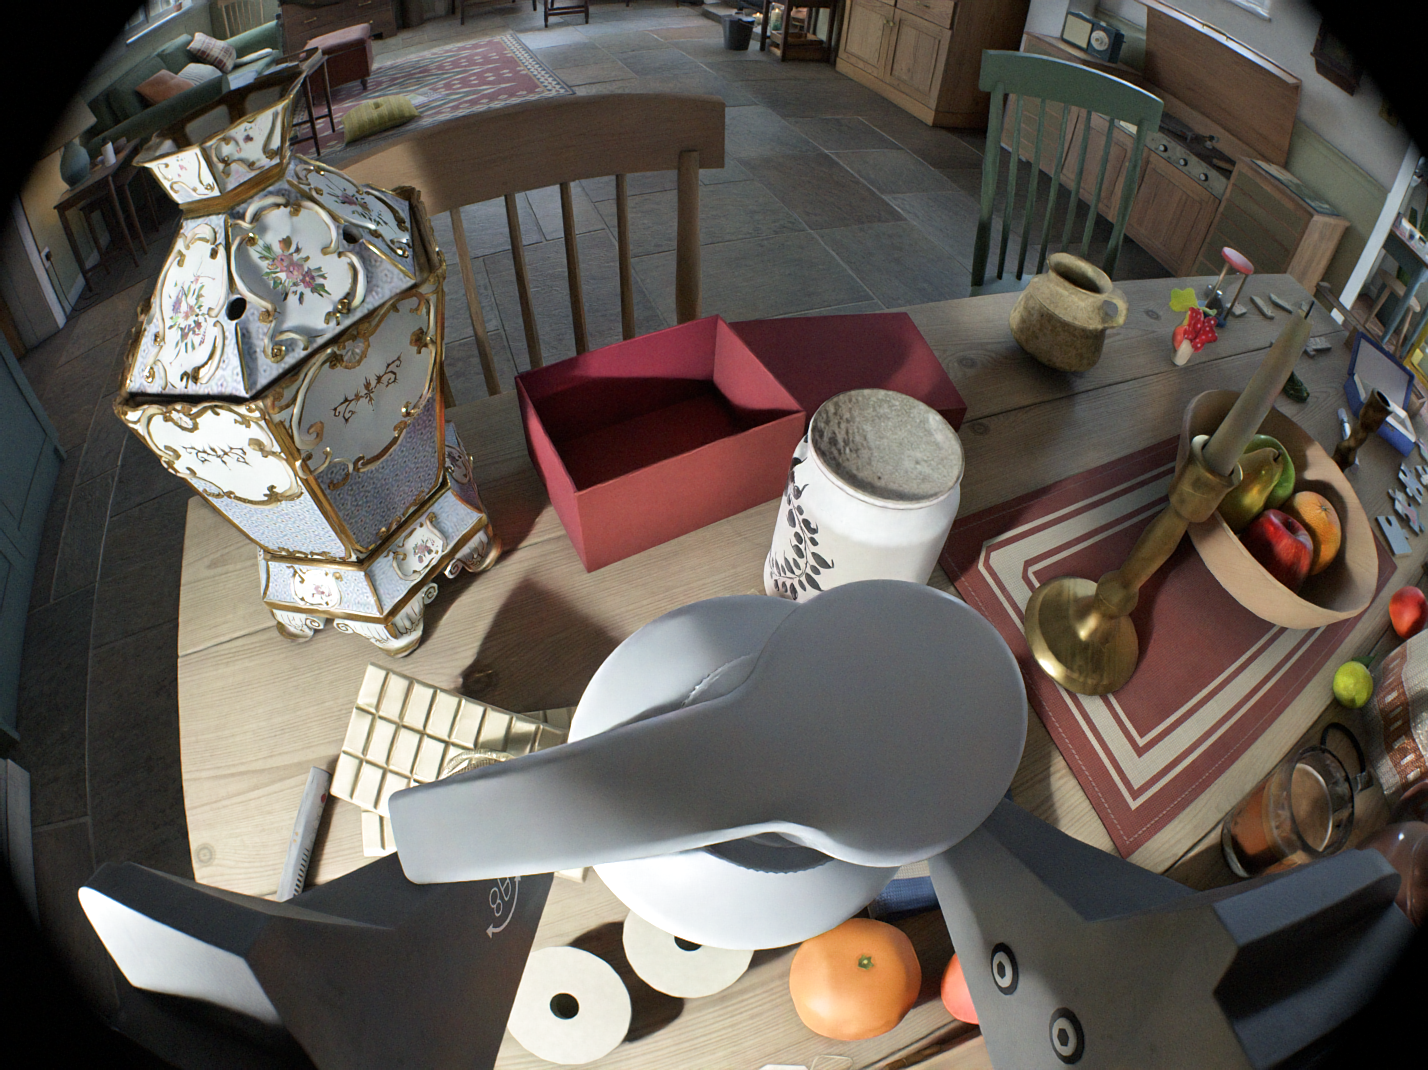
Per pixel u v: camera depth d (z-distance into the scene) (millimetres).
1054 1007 66
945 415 571
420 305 299
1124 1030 52
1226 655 472
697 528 512
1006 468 573
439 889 74
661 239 2133
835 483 369
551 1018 297
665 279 1994
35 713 1015
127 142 1986
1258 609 447
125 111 1954
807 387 567
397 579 405
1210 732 431
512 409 575
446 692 366
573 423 541
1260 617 460
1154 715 440
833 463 375
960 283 2116
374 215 300
